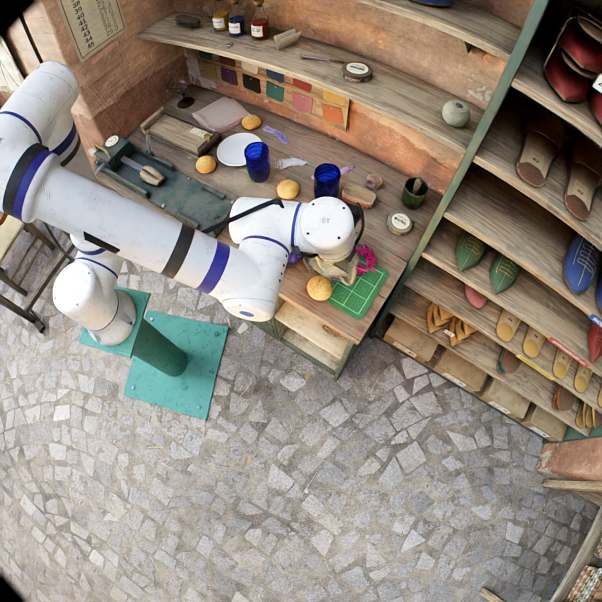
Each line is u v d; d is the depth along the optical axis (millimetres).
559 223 897
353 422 1781
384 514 1628
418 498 1660
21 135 419
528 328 1233
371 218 1229
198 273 632
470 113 819
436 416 1807
